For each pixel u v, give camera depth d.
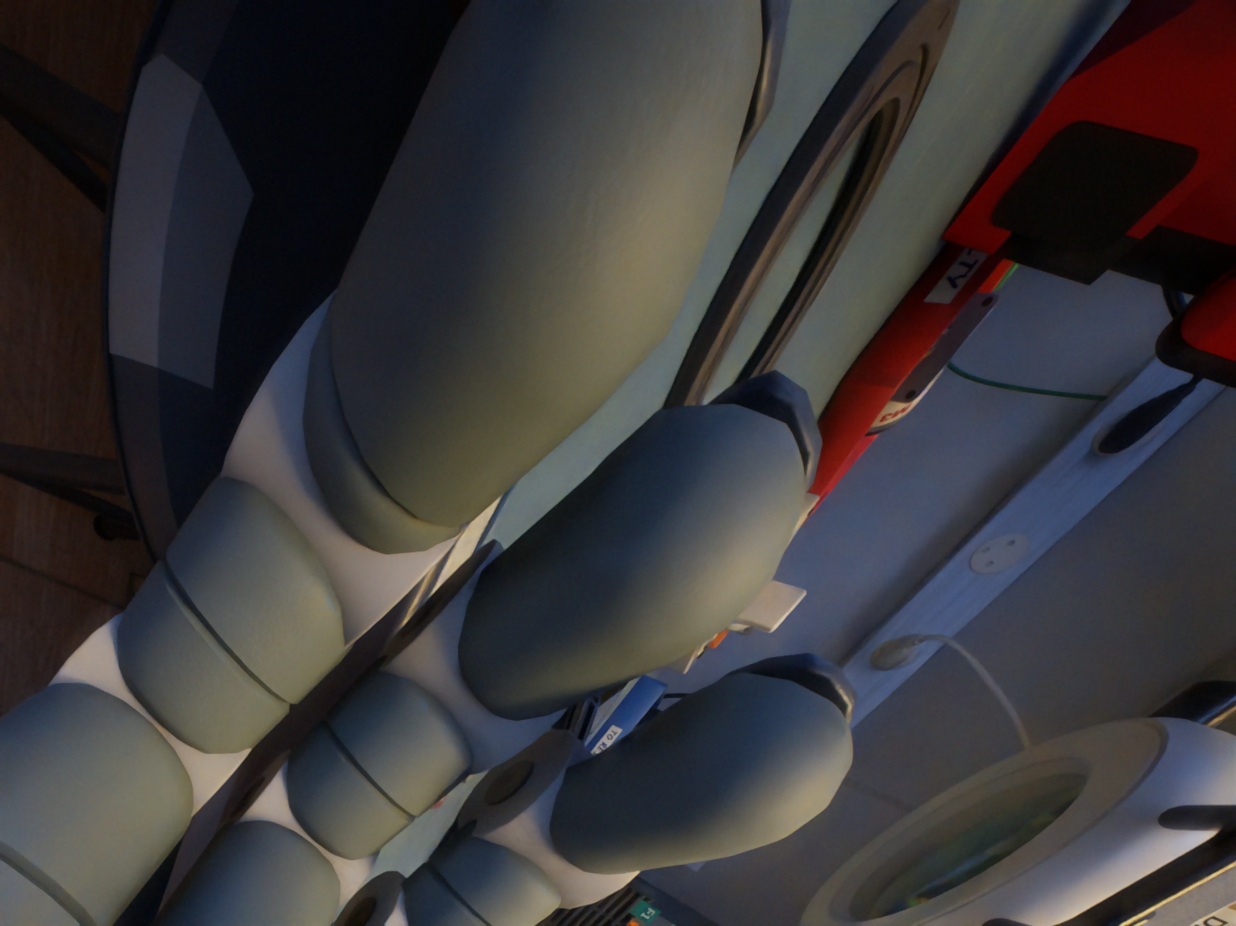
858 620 0.536
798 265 0.137
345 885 0.088
